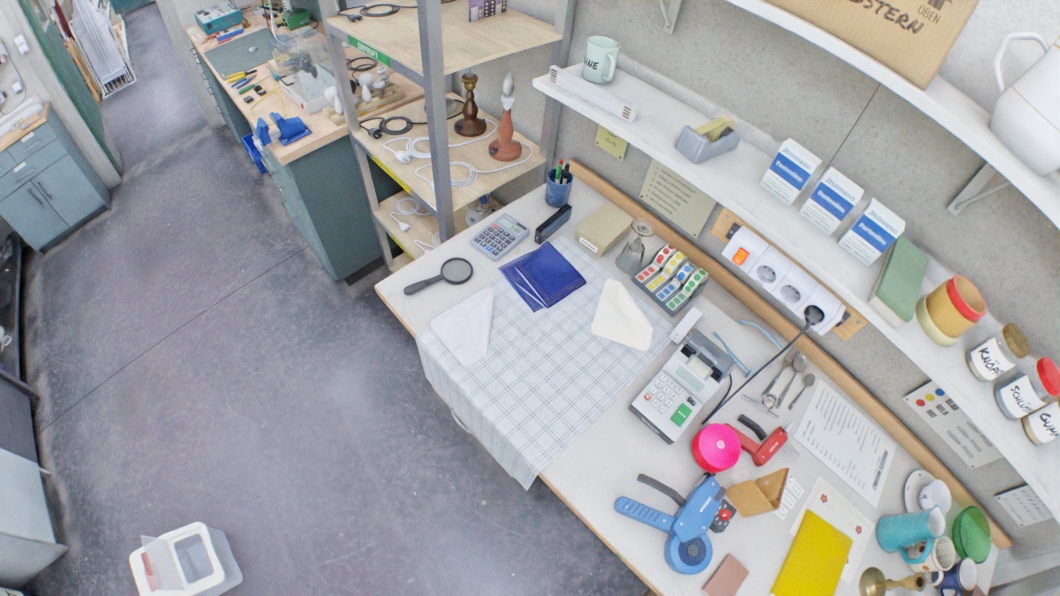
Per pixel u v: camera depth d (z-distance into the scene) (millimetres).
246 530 1408
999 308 544
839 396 926
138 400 1646
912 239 649
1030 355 511
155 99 3281
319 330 1955
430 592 1364
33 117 1639
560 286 1052
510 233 1137
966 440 689
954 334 525
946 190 550
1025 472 420
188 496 1443
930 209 592
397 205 1729
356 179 1685
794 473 814
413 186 1221
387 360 1894
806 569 684
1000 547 653
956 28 301
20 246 1903
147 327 1875
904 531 651
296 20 1984
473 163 1297
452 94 1543
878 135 609
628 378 933
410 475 1612
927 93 376
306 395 1764
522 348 960
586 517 760
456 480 1615
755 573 695
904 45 364
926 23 327
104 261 2104
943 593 598
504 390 901
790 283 653
